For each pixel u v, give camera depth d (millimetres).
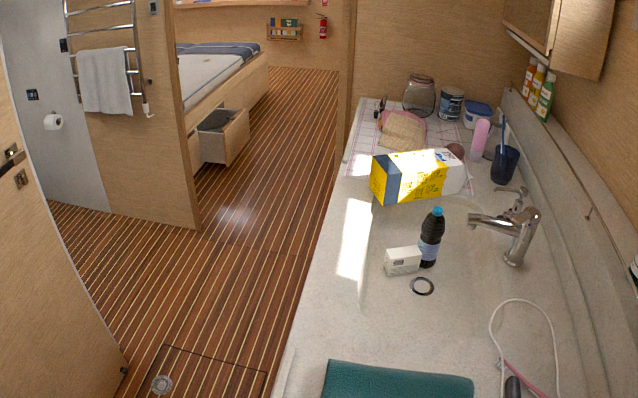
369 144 1182
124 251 1993
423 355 602
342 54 1489
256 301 1782
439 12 1263
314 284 728
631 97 683
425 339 629
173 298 1760
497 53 1300
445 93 1303
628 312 479
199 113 2452
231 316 1702
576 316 626
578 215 711
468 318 804
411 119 1235
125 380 1368
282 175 2656
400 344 621
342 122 1670
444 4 1240
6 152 727
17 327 798
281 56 4622
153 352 1503
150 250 2015
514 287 722
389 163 919
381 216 1031
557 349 590
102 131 1886
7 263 767
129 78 1602
